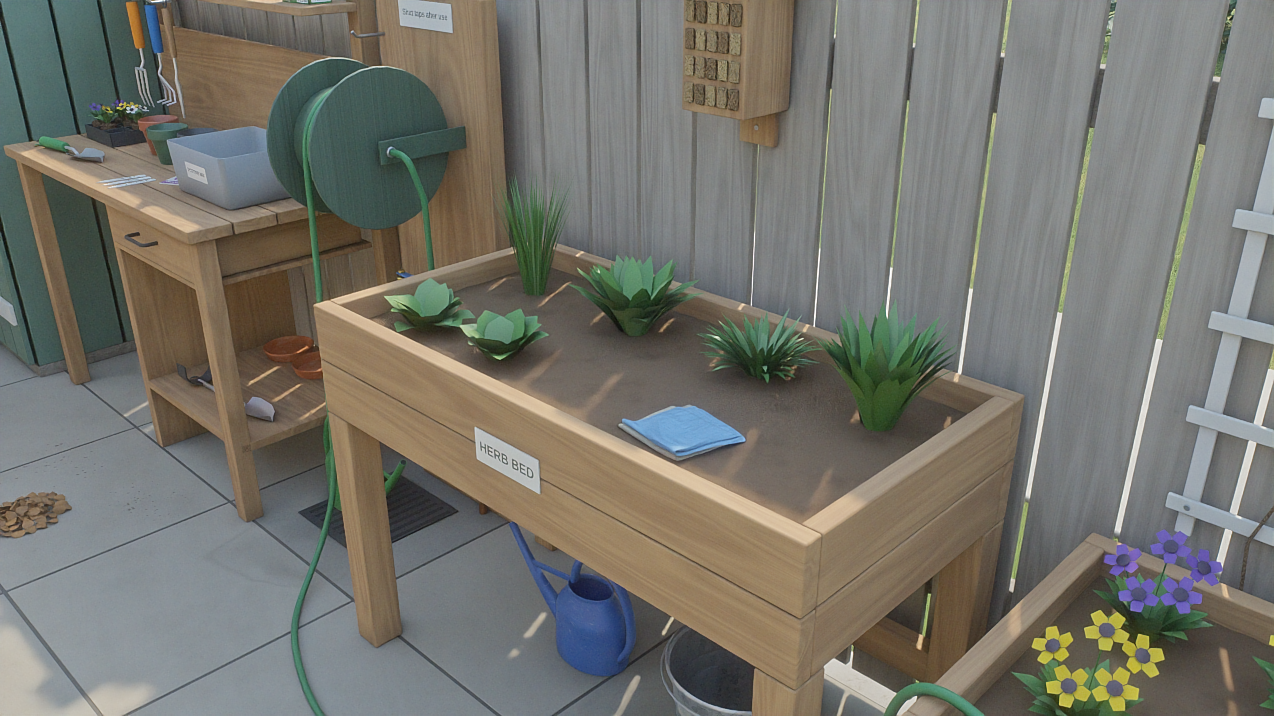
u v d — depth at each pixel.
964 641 1.805
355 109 2.197
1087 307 1.590
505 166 2.479
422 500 2.847
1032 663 1.441
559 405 1.732
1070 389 1.649
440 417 1.807
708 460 1.564
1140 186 1.483
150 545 2.661
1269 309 1.413
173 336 3.045
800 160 1.880
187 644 2.314
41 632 2.351
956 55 1.616
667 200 2.141
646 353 1.923
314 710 2.113
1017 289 1.661
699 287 2.151
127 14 3.428
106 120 3.225
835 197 1.851
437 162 2.383
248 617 2.400
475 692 2.177
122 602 2.450
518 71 2.344
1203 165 1.417
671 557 1.475
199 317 3.085
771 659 1.391
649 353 1.924
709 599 1.444
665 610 1.522
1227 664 1.437
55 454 3.090
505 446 1.683
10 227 3.362
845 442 1.614
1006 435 1.651
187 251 2.502
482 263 2.247
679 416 1.676
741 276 2.062
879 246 1.817
